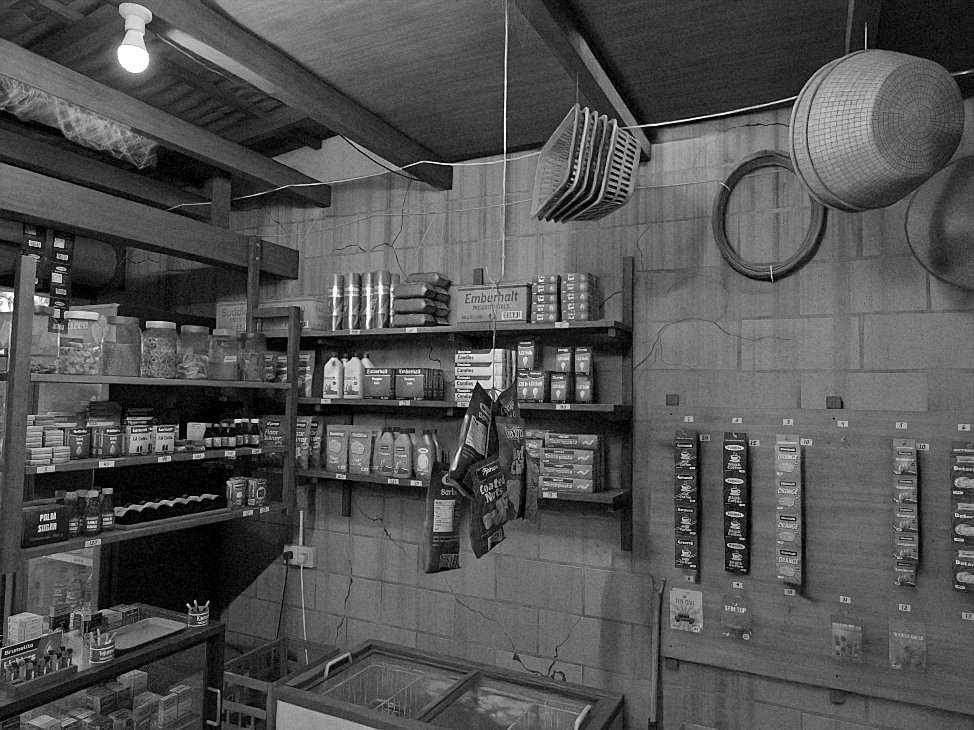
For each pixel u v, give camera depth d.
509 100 2.185
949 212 1.927
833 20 1.695
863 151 1.382
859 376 2.097
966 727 1.924
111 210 2.326
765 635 2.144
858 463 2.055
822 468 2.099
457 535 1.277
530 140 2.520
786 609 2.121
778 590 2.135
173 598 2.986
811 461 2.114
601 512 2.442
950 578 1.934
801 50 1.842
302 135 3.045
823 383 2.141
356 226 3.031
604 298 2.485
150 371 2.293
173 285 3.563
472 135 2.483
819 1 1.616
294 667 2.904
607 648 2.402
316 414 3.071
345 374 2.712
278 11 1.700
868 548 2.030
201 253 2.666
